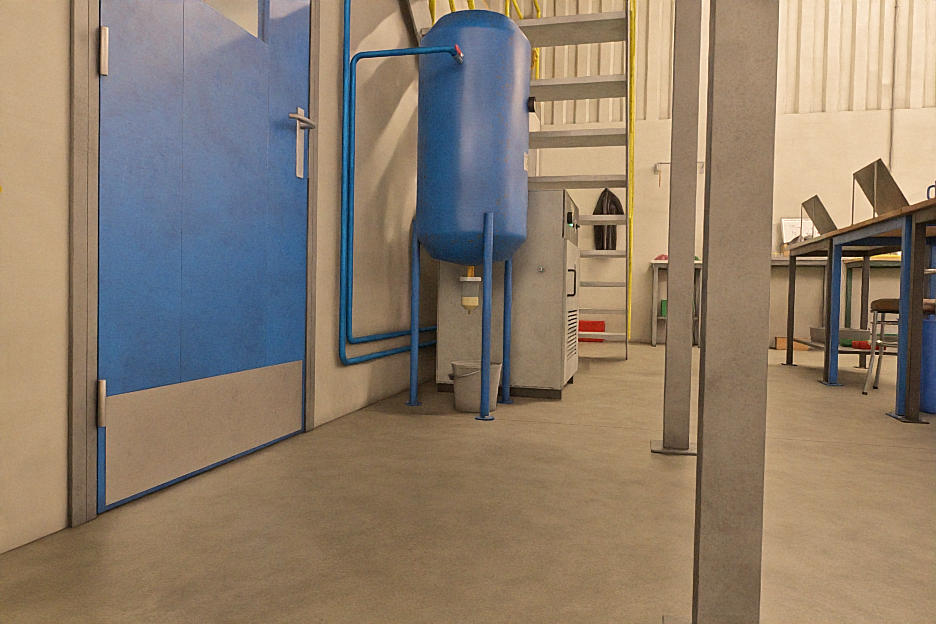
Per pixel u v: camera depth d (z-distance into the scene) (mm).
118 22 1475
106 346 1466
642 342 7292
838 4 6752
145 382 1585
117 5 1471
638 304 7312
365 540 1355
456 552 1302
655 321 6712
